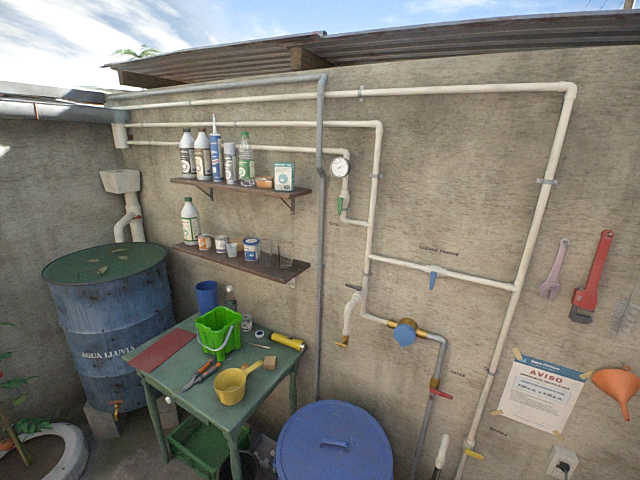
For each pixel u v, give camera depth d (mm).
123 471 1574
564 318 887
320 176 1137
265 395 1194
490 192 896
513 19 783
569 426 964
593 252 805
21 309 1539
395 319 1193
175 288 1992
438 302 1080
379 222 1109
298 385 1623
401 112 960
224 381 1184
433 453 1287
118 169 1858
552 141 784
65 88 1606
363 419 1226
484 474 1185
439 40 992
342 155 1108
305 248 1323
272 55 1354
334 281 1294
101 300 1379
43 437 1608
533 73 764
